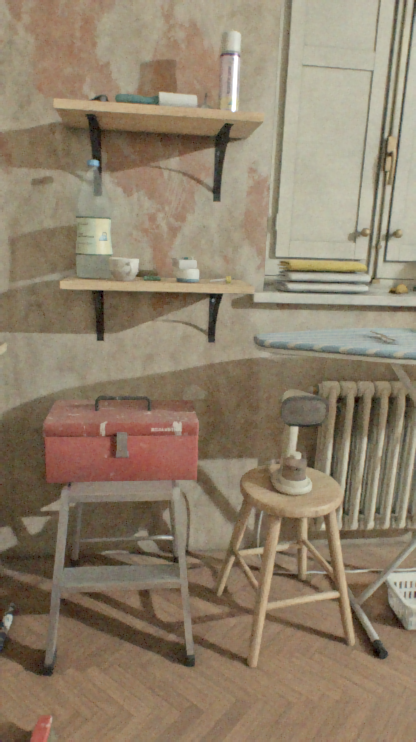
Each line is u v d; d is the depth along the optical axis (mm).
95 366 1720
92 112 1332
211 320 1686
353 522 1838
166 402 1594
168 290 1449
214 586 1740
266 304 1735
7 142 1521
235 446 1853
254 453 1868
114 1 1462
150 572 1429
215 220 1646
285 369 1801
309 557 1921
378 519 1874
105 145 1554
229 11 1502
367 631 1535
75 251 1620
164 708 1279
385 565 1889
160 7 1479
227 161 1606
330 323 1778
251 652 1410
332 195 1934
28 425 1744
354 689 1354
